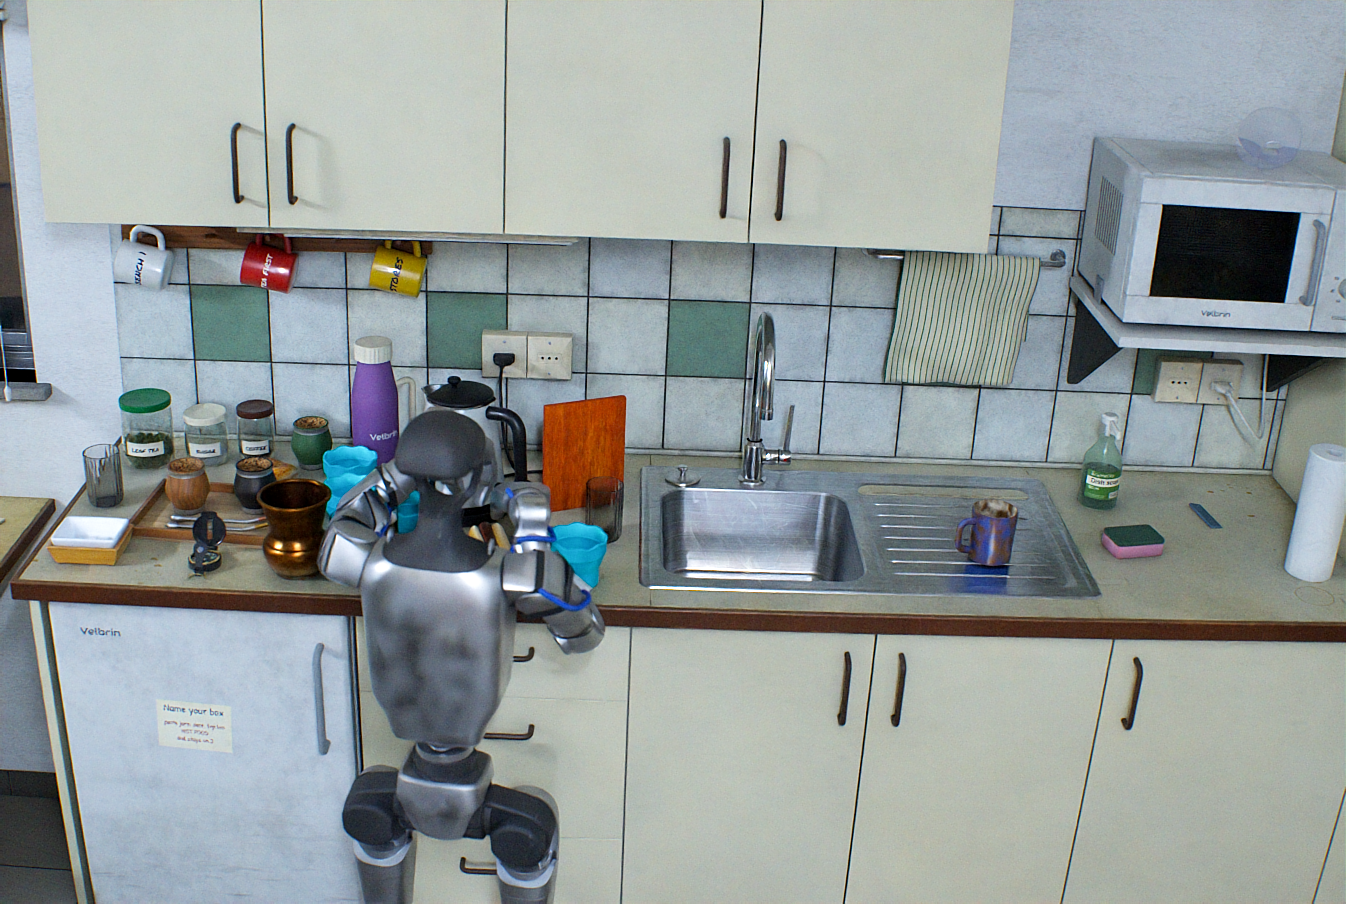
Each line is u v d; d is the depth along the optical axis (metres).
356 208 2.532
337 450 2.816
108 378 2.993
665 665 2.556
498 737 2.565
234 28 2.416
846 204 2.536
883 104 2.472
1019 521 2.847
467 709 2.184
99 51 2.426
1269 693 2.591
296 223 2.541
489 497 2.739
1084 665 2.564
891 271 2.912
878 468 3.031
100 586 2.469
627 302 2.933
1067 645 2.548
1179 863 2.729
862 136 2.493
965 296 2.860
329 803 2.670
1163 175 2.541
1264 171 2.607
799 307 2.939
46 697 2.599
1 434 3.038
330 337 2.955
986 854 2.713
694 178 2.518
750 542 2.941
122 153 2.491
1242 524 2.860
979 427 3.036
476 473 2.141
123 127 2.474
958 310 2.872
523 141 2.492
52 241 2.885
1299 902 2.771
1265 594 2.606
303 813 2.678
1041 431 3.040
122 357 2.970
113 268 2.897
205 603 2.480
